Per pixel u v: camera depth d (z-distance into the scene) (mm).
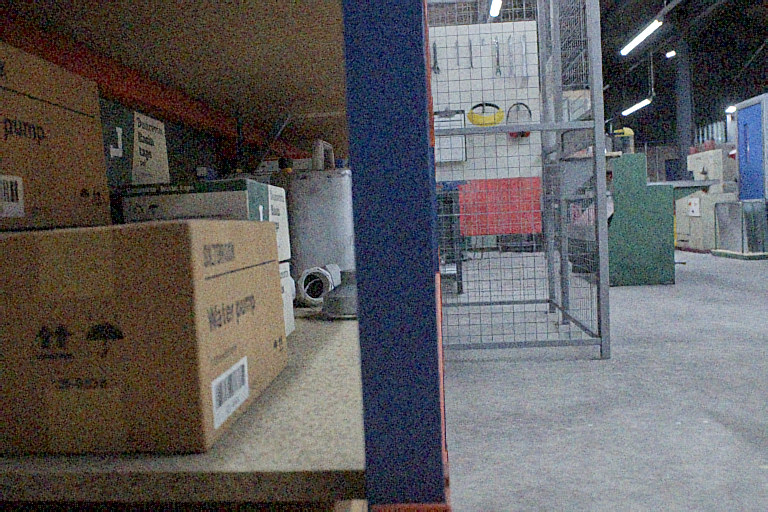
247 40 900
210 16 785
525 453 1889
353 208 302
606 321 2990
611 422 2119
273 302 590
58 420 403
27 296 401
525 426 2128
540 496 1597
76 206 573
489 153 4370
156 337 396
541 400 2409
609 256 5703
